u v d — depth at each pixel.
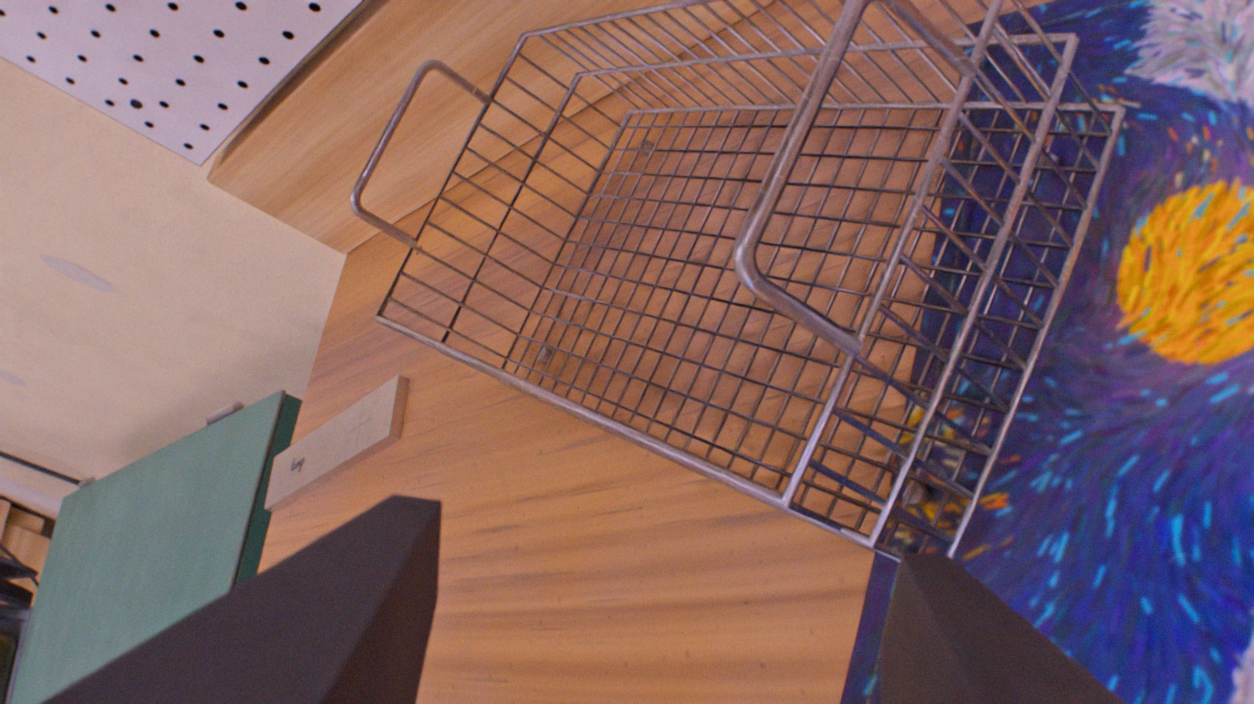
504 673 0.311
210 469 0.662
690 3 0.269
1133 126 0.217
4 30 0.400
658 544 0.285
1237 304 0.181
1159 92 0.214
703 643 0.256
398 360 0.463
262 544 0.575
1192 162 0.201
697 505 0.280
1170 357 0.189
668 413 0.305
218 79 0.427
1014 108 0.238
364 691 0.068
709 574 0.265
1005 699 0.067
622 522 0.300
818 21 0.331
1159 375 0.189
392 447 0.431
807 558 0.244
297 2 0.376
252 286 0.680
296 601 0.070
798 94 0.323
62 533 1.025
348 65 0.416
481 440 0.378
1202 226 0.194
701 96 0.365
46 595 0.988
